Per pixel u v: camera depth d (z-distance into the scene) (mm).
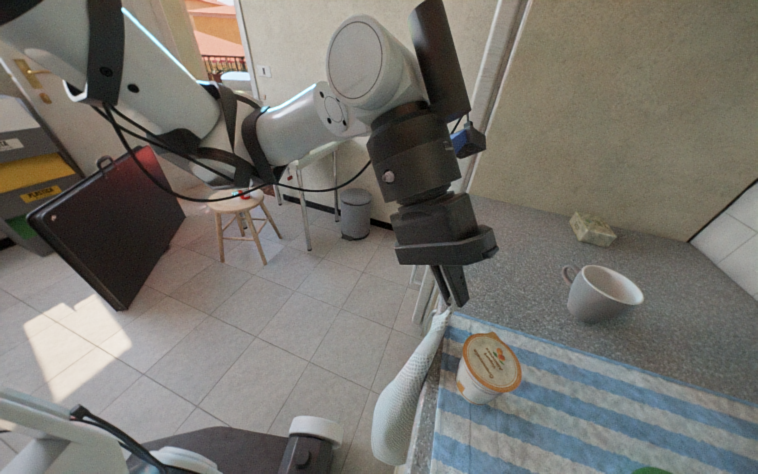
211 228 1930
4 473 257
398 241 279
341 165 1926
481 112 671
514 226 635
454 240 224
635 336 391
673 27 458
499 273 486
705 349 382
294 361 1160
